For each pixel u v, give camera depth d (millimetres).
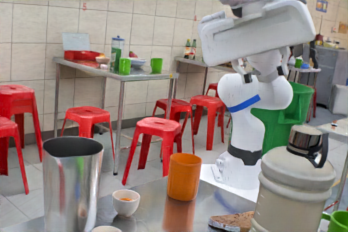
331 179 665
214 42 720
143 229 860
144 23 3988
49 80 3371
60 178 712
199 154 3672
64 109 3561
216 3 4732
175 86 4504
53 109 3476
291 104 2819
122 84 2807
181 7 4315
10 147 3257
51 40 3283
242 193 1364
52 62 3346
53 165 705
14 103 2798
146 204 974
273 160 686
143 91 4230
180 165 990
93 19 3533
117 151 2937
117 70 2928
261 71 1280
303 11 635
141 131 2747
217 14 720
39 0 3104
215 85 4711
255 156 1379
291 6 640
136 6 3854
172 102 3549
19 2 2986
